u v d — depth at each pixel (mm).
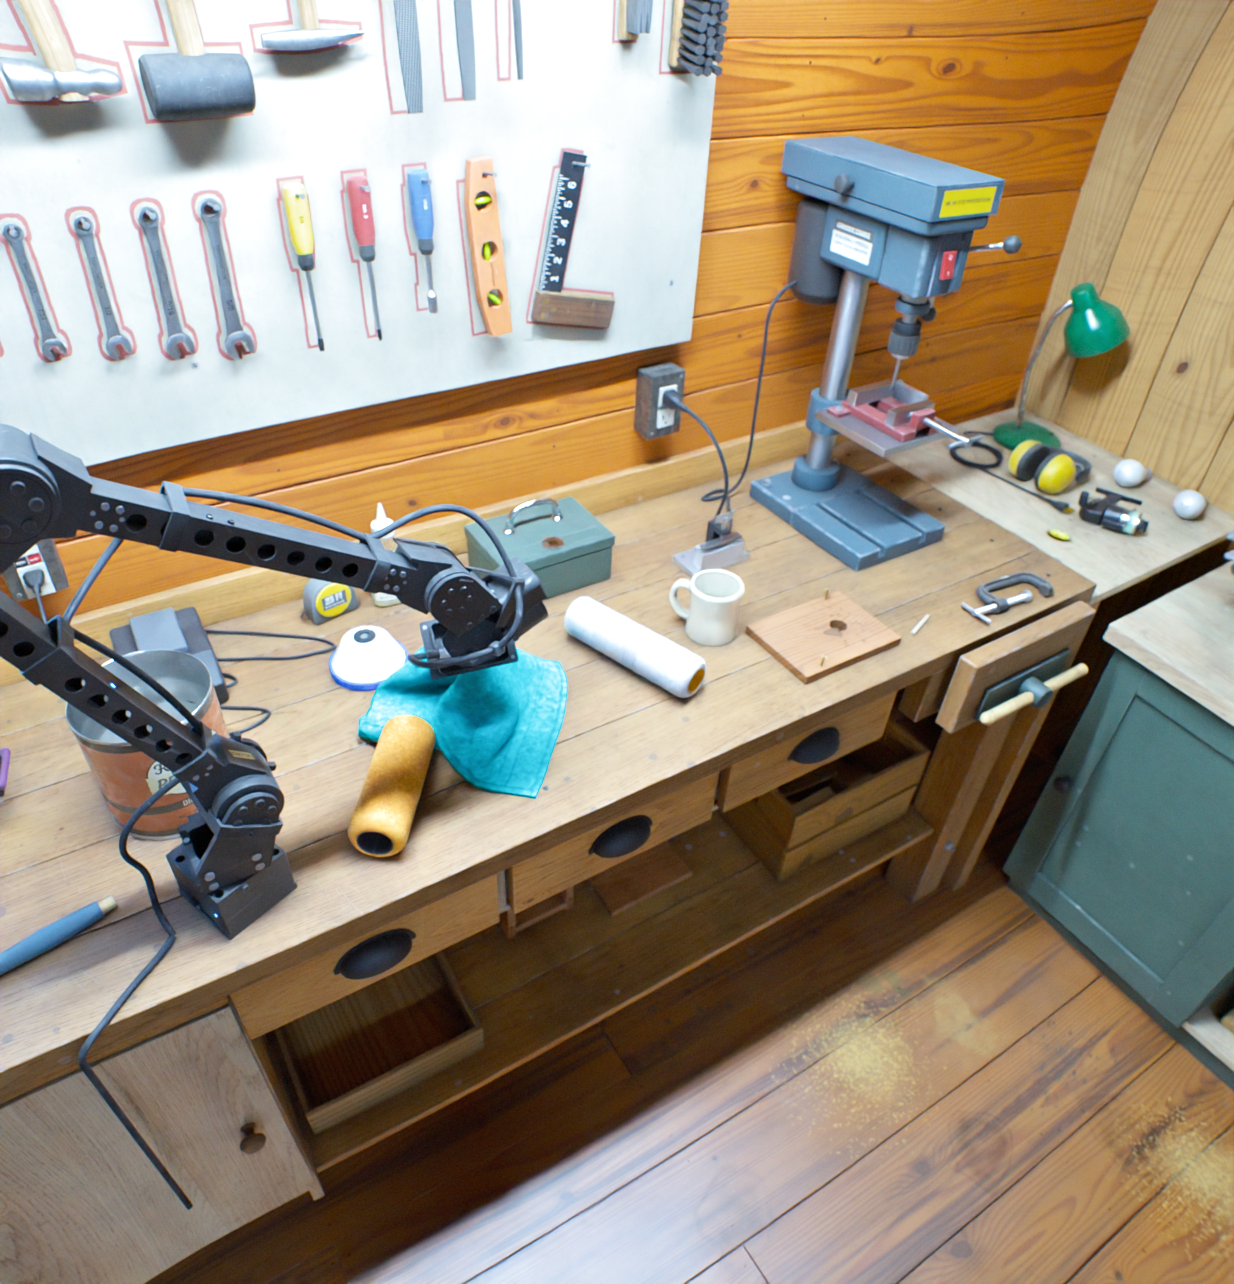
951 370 1996
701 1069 1775
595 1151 1648
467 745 1157
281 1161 1261
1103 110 1777
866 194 1306
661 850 1844
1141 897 1760
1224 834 1566
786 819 1713
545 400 1479
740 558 1543
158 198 1005
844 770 1973
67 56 874
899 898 2100
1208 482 1850
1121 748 1704
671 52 1209
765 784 1373
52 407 1070
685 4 1166
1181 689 1528
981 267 1858
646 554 1560
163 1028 971
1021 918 2065
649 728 1227
